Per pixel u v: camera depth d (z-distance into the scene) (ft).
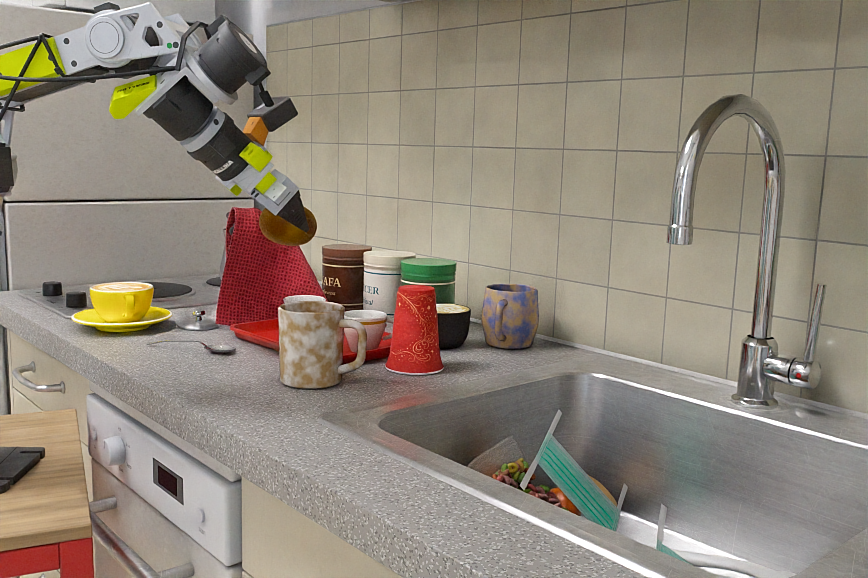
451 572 2.012
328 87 5.691
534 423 3.609
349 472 2.512
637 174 3.890
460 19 4.679
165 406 3.215
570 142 4.169
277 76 6.166
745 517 3.191
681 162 2.760
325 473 2.498
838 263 3.236
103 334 4.195
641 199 3.885
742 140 3.488
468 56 4.657
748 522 3.182
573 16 4.089
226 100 2.922
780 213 3.175
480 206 4.686
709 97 3.584
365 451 2.689
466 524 2.186
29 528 2.884
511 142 4.468
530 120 4.354
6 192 3.172
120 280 5.824
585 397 3.721
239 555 3.148
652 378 3.652
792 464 3.051
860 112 3.128
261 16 6.325
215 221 6.233
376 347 3.948
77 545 2.925
